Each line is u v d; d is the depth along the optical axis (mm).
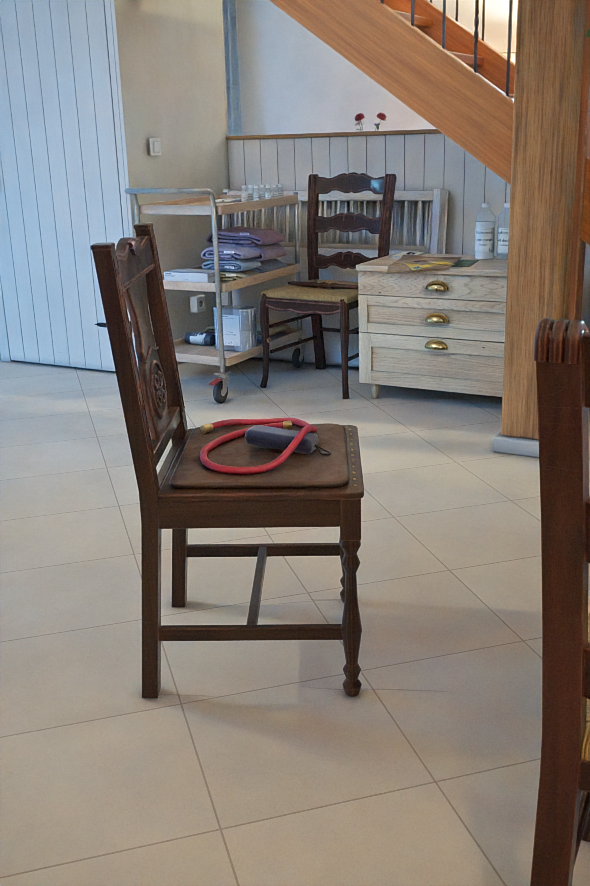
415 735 1873
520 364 3373
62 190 4701
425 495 3107
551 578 1033
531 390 3380
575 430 950
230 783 1751
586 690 1069
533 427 3415
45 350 5062
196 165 4950
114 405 4289
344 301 4134
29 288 4992
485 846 1577
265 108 7541
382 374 4151
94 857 1581
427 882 1505
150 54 4519
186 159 4868
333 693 2022
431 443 3623
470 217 4637
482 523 2871
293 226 5118
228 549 2376
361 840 1599
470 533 2803
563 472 976
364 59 3773
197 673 2115
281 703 1993
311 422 3938
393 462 3428
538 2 3010
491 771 1760
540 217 3195
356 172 4856
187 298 5025
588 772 1101
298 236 4691
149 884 1519
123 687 2070
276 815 1665
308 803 1692
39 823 1664
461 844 1583
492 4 6501
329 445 2103
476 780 1737
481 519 2901
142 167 4570
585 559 1014
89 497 3186
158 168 4678
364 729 1897
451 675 2075
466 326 3911
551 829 1129
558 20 2996
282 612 2374
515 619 2303
